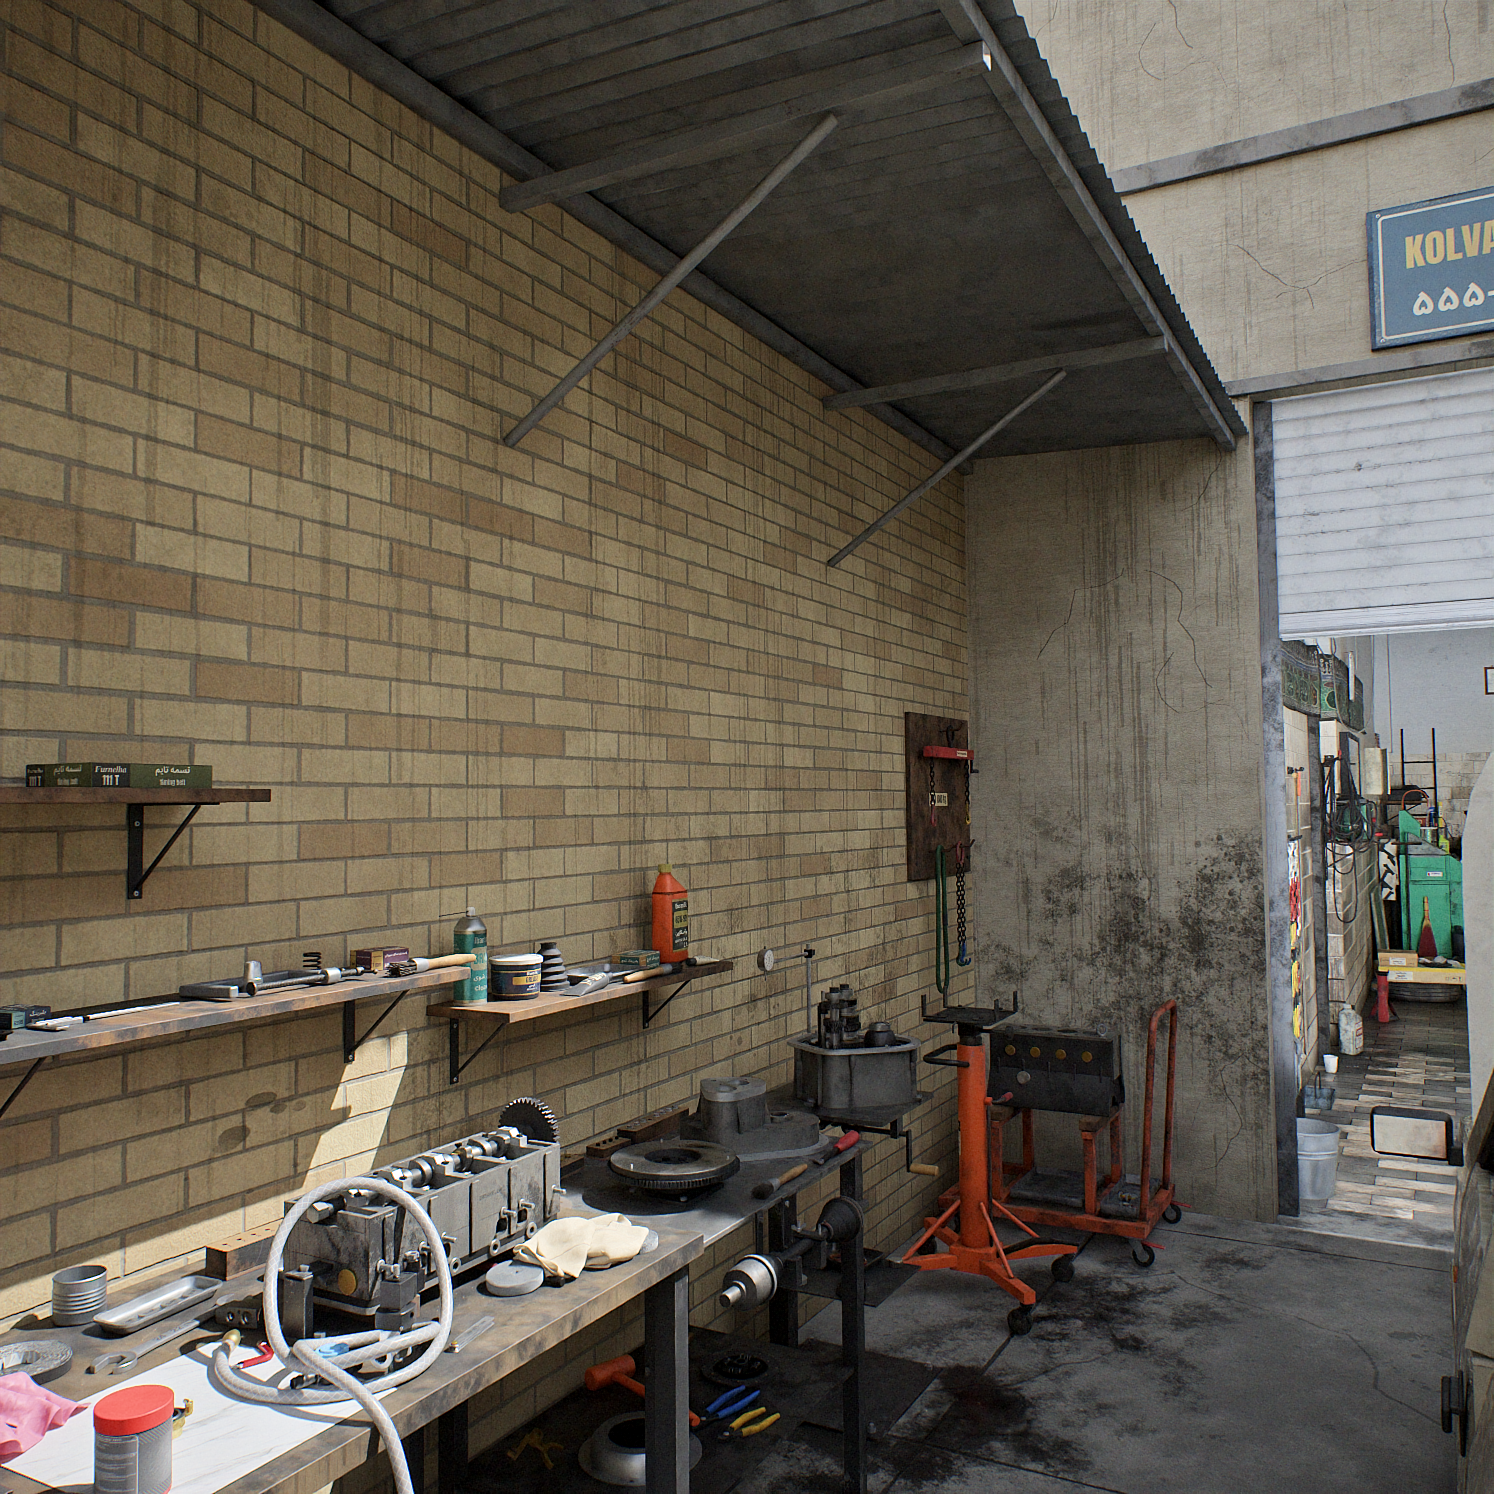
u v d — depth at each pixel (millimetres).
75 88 1918
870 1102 3398
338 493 2350
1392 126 4679
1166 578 5042
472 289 2699
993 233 3205
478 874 2651
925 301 3643
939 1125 4940
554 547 2918
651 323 3315
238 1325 1739
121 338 1971
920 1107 4773
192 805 2053
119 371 1966
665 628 3323
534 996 2574
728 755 3591
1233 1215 4824
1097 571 5175
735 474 3684
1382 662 14364
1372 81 4754
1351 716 9567
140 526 1989
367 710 2394
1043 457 5304
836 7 2269
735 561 3666
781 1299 3523
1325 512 4910
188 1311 1799
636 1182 2476
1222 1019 4872
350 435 2381
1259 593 4990
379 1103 2386
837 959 4177
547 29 2377
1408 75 4696
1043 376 4306
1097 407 4611
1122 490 5140
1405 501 4771
